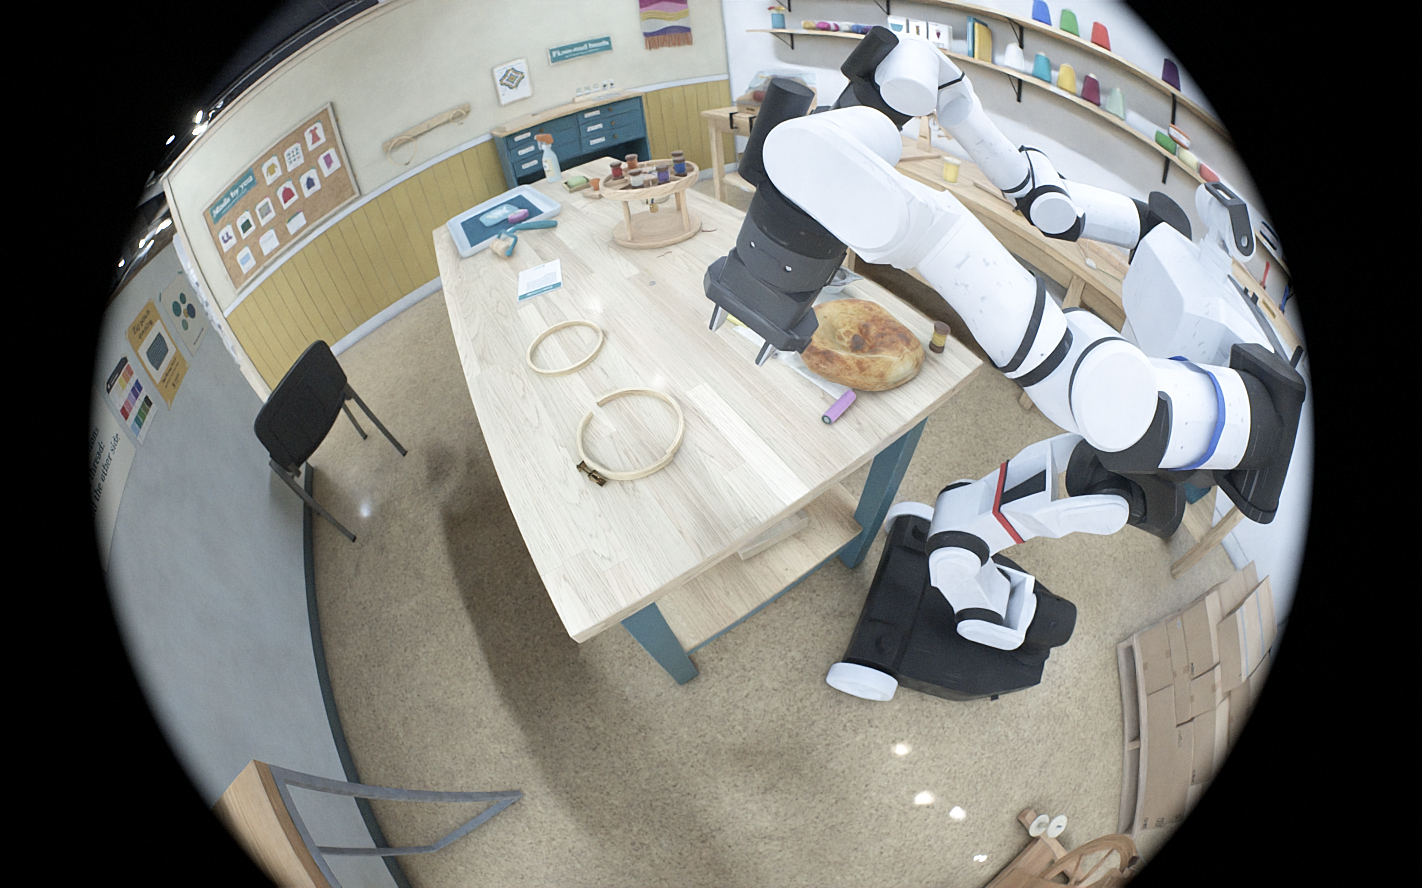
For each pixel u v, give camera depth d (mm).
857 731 1070
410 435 1962
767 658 1249
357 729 1069
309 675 1056
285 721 752
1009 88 1237
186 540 643
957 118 373
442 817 902
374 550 1569
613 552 571
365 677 1214
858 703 1124
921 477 1568
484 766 1049
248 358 2005
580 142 2409
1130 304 374
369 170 1937
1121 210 355
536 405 746
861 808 911
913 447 930
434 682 1228
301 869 136
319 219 1885
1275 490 109
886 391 693
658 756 1085
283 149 1332
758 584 1136
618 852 881
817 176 249
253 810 165
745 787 1005
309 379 1214
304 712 888
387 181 2084
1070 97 874
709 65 2701
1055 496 619
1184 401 178
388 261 2471
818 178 250
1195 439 175
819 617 1309
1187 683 534
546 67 2146
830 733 1080
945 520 801
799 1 1792
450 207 2516
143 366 491
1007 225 1311
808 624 1300
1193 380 174
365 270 2388
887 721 1072
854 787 959
